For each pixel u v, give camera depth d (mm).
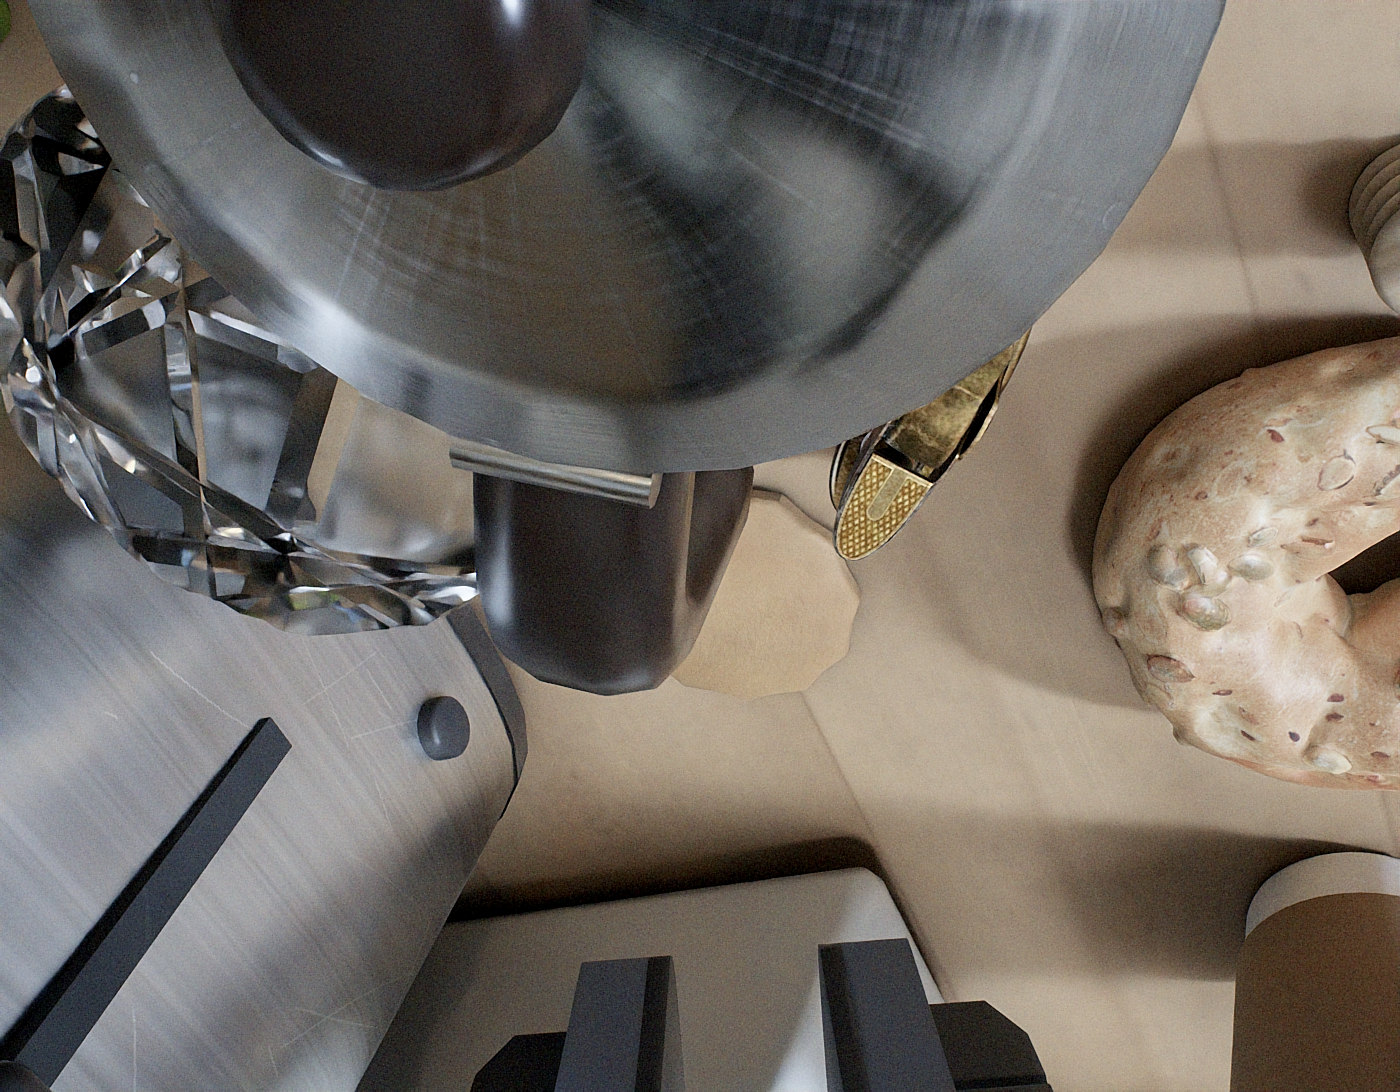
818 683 302
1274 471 216
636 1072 86
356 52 59
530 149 65
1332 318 231
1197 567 227
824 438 95
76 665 210
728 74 74
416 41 58
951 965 344
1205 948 321
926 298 84
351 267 89
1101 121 77
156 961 211
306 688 251
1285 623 242
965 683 293
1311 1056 249
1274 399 219
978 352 89
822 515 277
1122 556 238
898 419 233
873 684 299
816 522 278
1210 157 220
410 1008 340
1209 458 221
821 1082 281
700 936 318
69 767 204
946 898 331
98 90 90
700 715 316
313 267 91
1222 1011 331
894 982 95
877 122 76
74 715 207
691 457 98
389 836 263
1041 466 259
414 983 348
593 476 103
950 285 83
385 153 61
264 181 87
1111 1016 341
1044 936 331
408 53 58
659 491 109
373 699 267
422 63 58
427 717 276
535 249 84
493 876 366
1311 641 243
